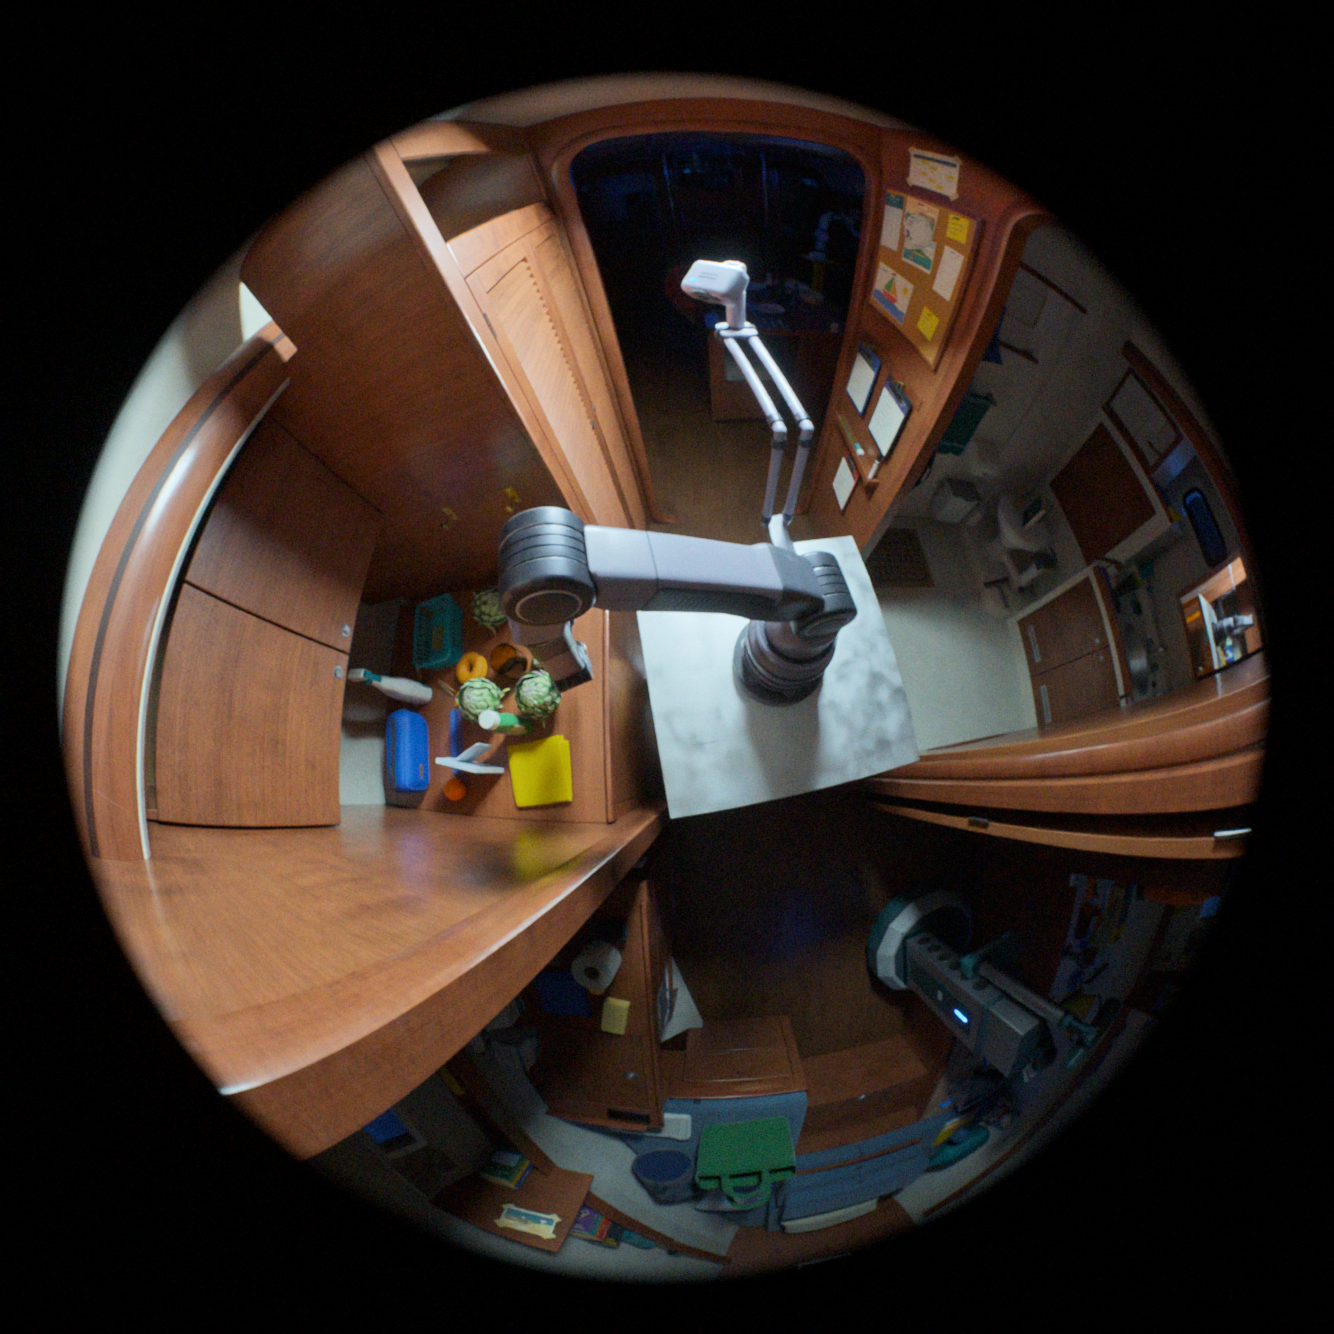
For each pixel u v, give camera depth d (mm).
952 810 789
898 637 1695
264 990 54
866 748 743
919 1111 584
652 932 952
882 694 763
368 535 583
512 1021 725
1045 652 1289
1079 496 942
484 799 865
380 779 908
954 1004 666
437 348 309
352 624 557
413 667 985
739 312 421
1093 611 899
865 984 1303
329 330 193
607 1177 490
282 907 143
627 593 316
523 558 260
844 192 1030
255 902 126
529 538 263
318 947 120
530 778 851
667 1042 1201
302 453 364
